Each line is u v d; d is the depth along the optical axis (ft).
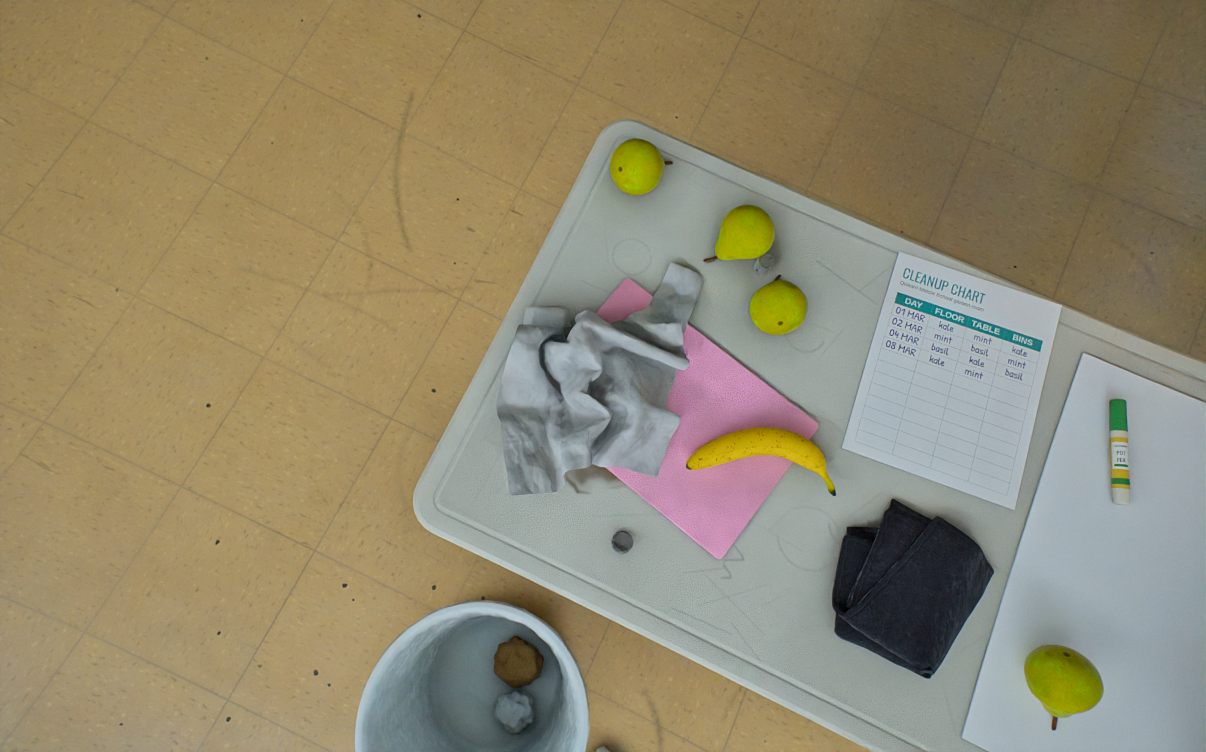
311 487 5.432
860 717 2.986
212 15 6.231
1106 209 6.255
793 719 5.252
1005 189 6.254
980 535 3.165
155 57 6.121
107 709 5.062
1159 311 6.076
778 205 3.459
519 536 3.064
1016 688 3.029
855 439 3.224
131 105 6.019
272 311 5.708
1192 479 3.256
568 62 6.318
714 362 3.259
